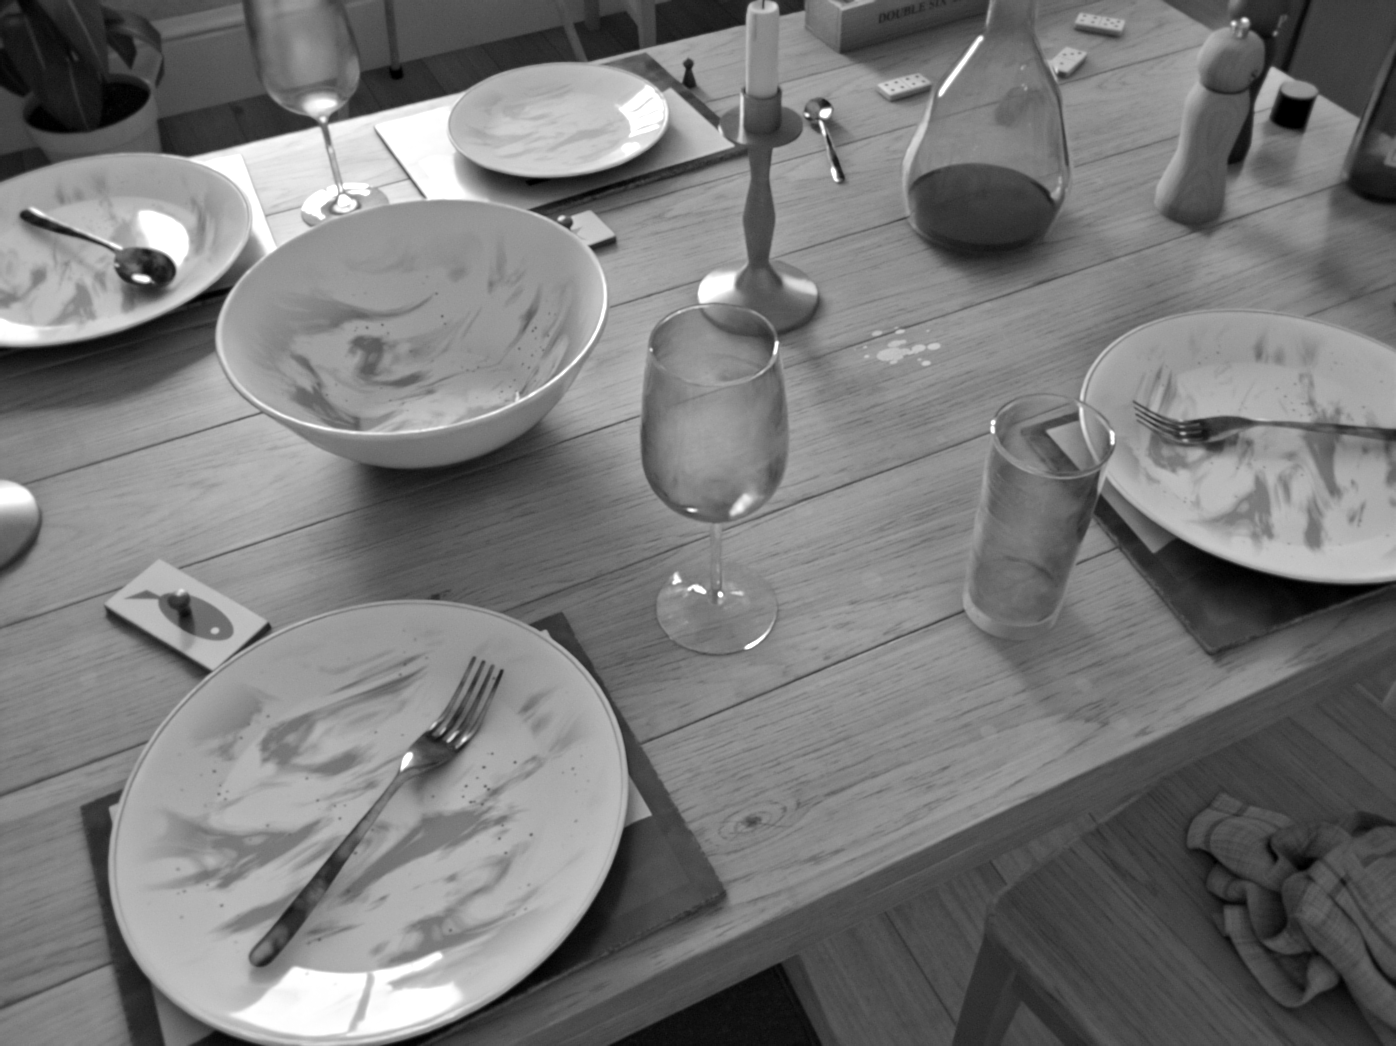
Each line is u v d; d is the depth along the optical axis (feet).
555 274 3.005
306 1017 1.961
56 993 2.074
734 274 3.295
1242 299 3.286
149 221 3.548
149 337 3.254
